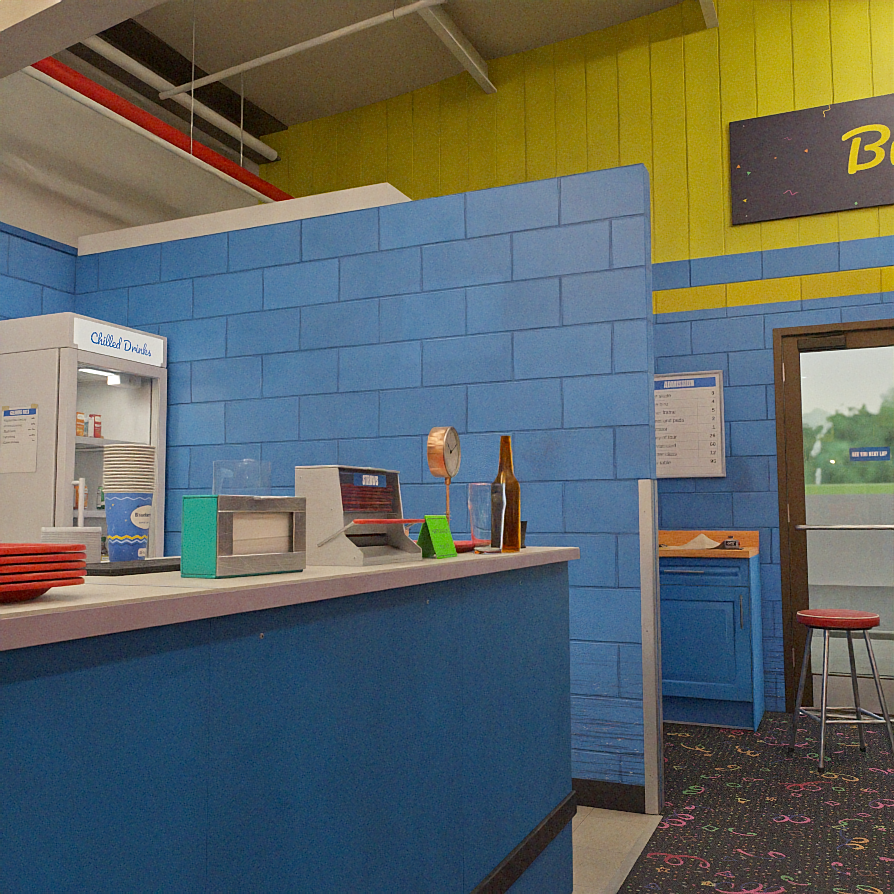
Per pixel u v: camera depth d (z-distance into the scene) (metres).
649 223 3.502
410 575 1.468
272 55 4.927
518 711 2.012
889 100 4.914
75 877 0.858
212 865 1.040
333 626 1.304
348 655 1.340
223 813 1.062
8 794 0.793
